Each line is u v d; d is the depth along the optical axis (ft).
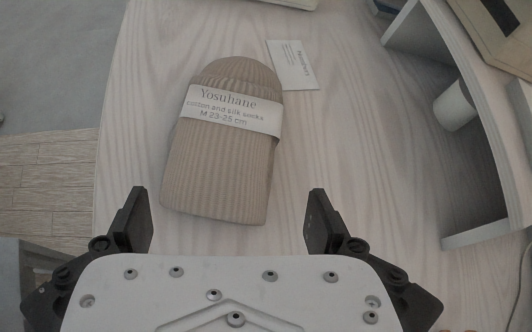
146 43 0.984
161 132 0.879
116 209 0.771
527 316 0.944
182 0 1.101
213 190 0.751
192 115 0.806
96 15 4.609
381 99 1.127
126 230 0.386
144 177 0.821
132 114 0.878
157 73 0.948
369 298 0.267
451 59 1.331
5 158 3.358
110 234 0.403
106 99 0.878
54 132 3.707
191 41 1.026
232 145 0.804
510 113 0.723
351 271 0.291
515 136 0.686
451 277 0.921
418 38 1.192
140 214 0.446
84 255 0.356
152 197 0.807
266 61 1.061
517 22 0.577
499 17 0.644
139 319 0.219
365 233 0.908
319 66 1.111
